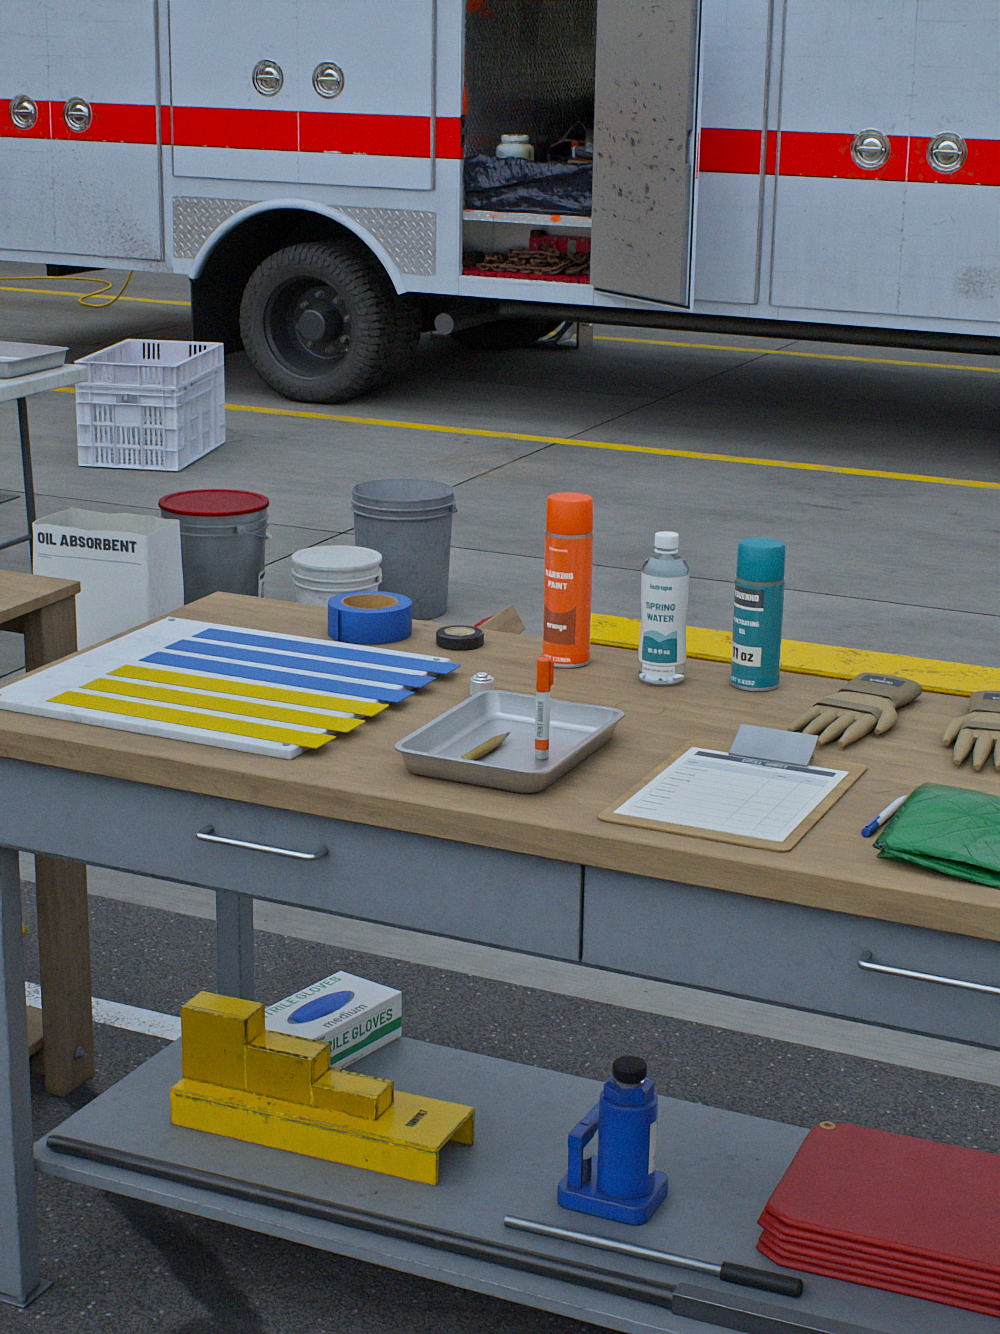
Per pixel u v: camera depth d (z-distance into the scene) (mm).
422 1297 3138
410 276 9420
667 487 8325
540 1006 4045
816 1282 2844
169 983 4114
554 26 9848
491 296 9286
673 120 8425
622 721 2873
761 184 8662
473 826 2551
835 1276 2847
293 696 2906
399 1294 3144
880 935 2397
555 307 9784
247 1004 3206
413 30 9113
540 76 9785
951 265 8432
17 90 9994
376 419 9550
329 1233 2939
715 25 8579
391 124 9261
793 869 2396
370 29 9192
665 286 8614
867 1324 2756
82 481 8267
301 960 4220
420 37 9108
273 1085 3167
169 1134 3185
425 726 2730
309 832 2680
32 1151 3082
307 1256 3235
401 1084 3342
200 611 3348
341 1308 3109
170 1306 3107
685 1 8263
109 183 9915
